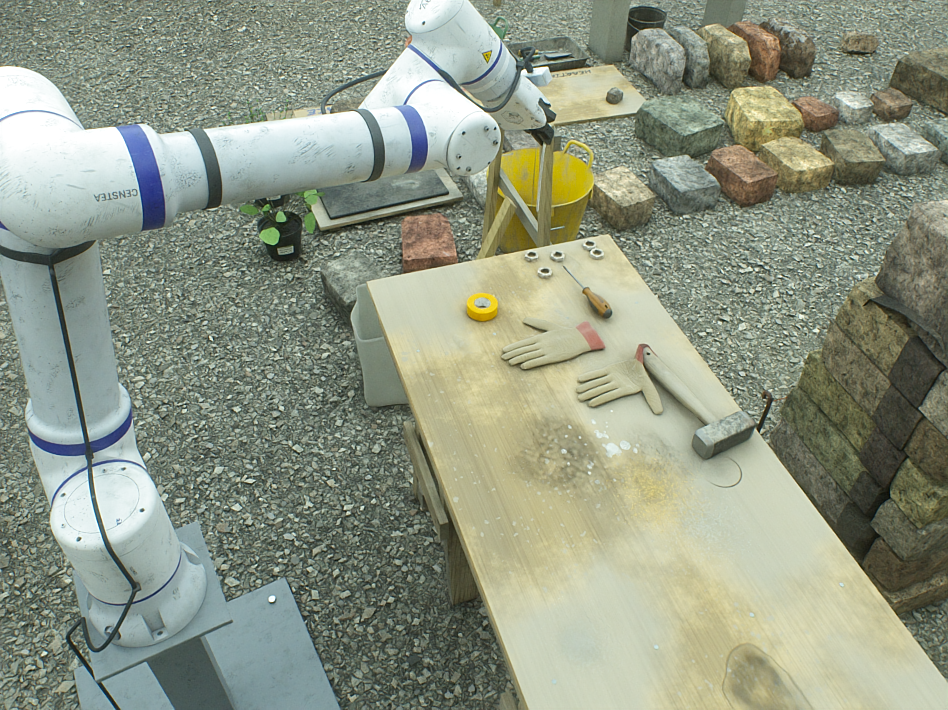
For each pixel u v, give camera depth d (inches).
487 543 52.76
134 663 53.70
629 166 140.53
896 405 69.97
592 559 52.06
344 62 167.21
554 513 54.51
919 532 71.20
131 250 121.01
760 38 160.64
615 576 51.22
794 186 134.11
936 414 66.22
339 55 169.38
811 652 47.88
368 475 92.09
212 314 111.23
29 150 35.33
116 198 36.92
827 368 77.92
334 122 43.34
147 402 99.50
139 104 153.07
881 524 75.63
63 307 44.88
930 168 140.51
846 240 126.27
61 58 165.98
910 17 189.37
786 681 46.61
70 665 75.94
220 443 95.28
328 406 99.74
